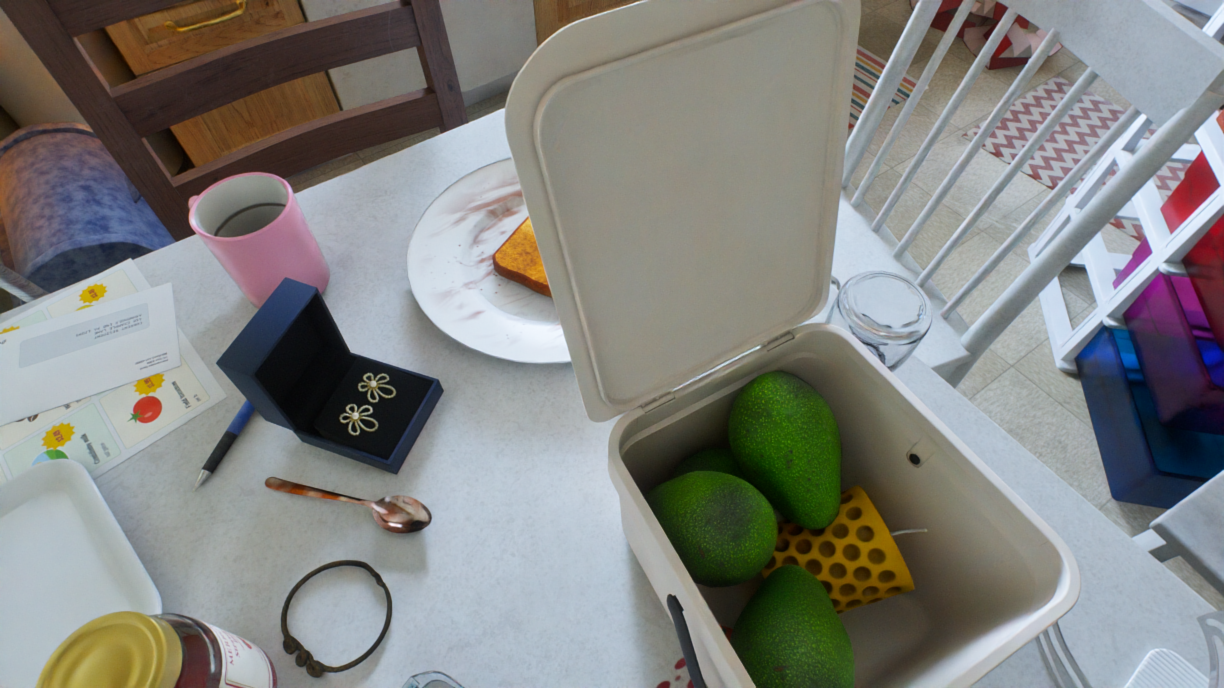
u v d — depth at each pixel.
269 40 0.727
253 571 0.458
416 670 0.422
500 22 1.773
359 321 0.584
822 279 0.379
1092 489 1.280
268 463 0.505
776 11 0.271
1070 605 0.304
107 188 1.037
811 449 0.367
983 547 0.364
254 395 0.457
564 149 0.265
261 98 1.561
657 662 0.423
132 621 0.327
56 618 0.435
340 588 0.451
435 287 0.583
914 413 0.367
